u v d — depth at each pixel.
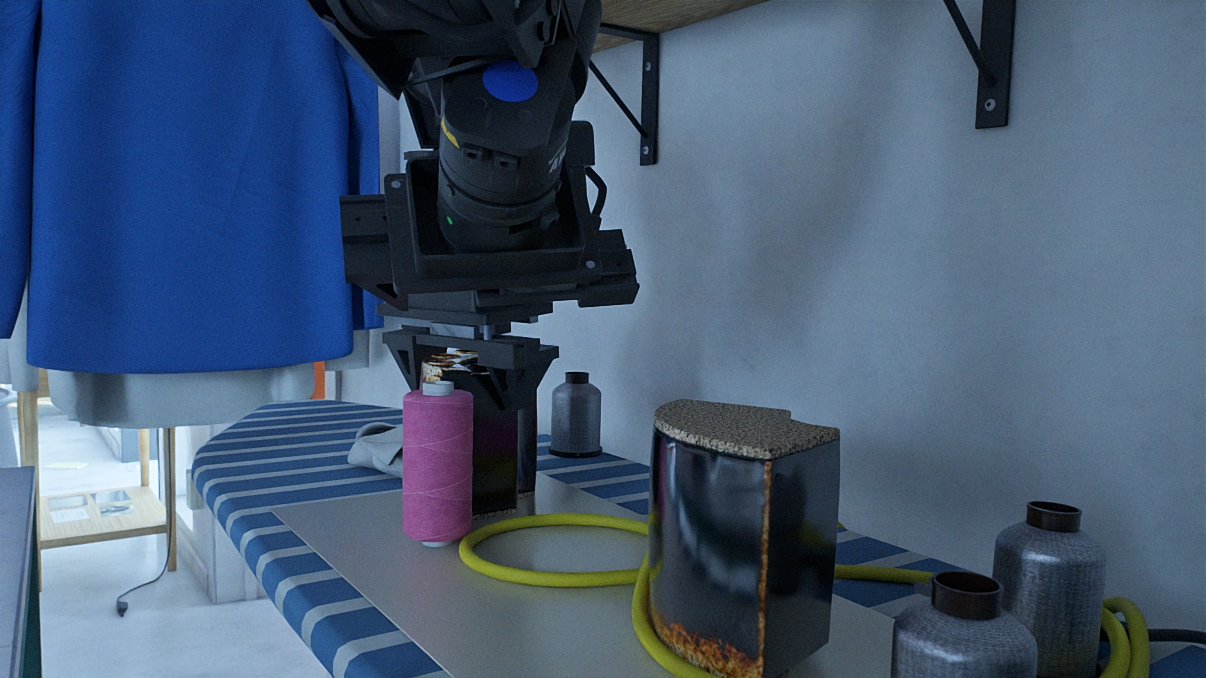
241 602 2.748
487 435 0.617
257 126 1.332
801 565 0.390
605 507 0.660
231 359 1.342
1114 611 0.476
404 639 0.431
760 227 0.795
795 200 0.760
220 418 1.439
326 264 1.406
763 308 0.796
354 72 1.427
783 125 0.769
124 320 1.260
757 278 0.800
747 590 0.371
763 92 0.787
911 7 0.661
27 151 1.180
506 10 0.326
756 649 0.372
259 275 1.352
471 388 0.608
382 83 0.374
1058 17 0.572
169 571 2.989
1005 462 0.612
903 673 0.304
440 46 0.367
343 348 1.420
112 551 3.172
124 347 1.263
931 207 0.653
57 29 1.182
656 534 0.421
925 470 0.665
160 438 3.501
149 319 1.275
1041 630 0.394
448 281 0.456
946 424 0.649
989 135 0.614
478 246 0.446
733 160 0.821
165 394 1.393
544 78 0.392
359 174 1.445
